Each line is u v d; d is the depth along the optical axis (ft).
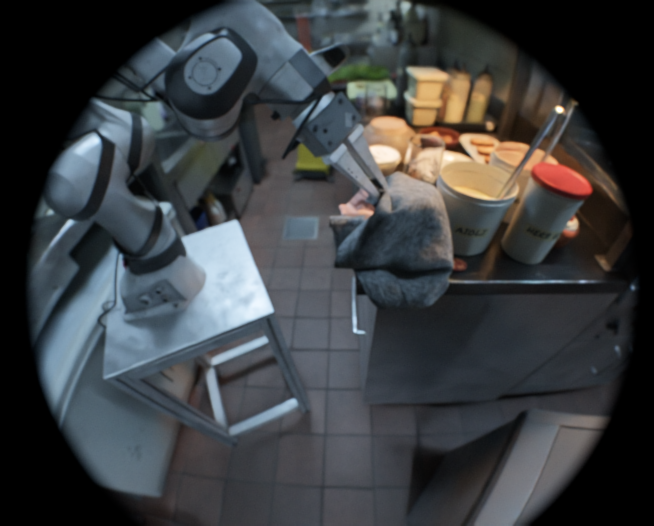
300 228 6.853
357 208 2.024
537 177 1.317
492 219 1.478
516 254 1.650
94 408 2.228
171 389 3.510
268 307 1.970
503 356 2.383
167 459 3.275
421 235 1.454
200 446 3.687
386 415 3.900
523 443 1.692
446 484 2.555
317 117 1.124
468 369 2.615
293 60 0.966
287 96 1.038
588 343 2.351
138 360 1.722
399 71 3.489
